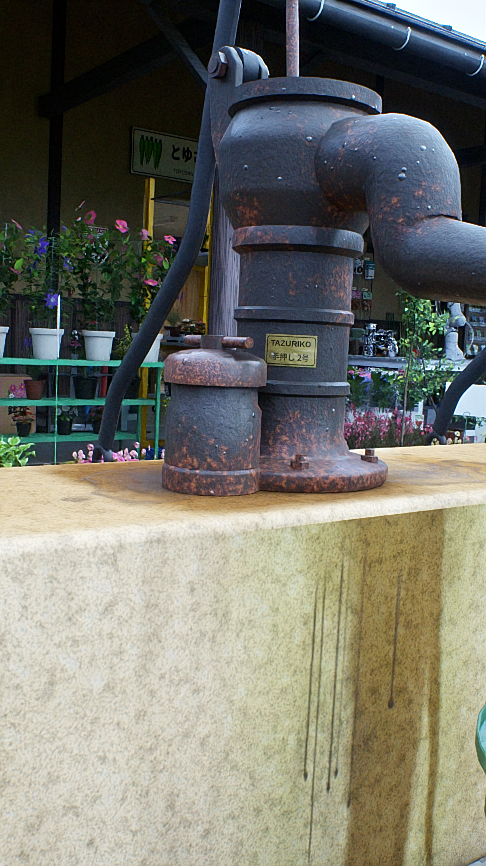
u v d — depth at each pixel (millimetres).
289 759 718
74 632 584
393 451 1110
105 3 7056
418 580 787
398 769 804
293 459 803
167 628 629
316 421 815
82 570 582
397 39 4419
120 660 608
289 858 732
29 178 6861
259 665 686
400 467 966
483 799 893
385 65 5165
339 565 725
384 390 5764
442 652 821
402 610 779
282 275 796
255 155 770
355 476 788
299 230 781
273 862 721
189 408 738
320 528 707
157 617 623
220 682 664
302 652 712
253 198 783
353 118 753
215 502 707
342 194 749
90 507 663
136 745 625
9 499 679
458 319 7241
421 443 4191
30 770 576
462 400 3614
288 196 768
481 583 844
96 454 1221
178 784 652
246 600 670
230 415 734
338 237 792
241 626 670
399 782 807
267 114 769
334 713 743
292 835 731
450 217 692
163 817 647
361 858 788
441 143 694
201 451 736
